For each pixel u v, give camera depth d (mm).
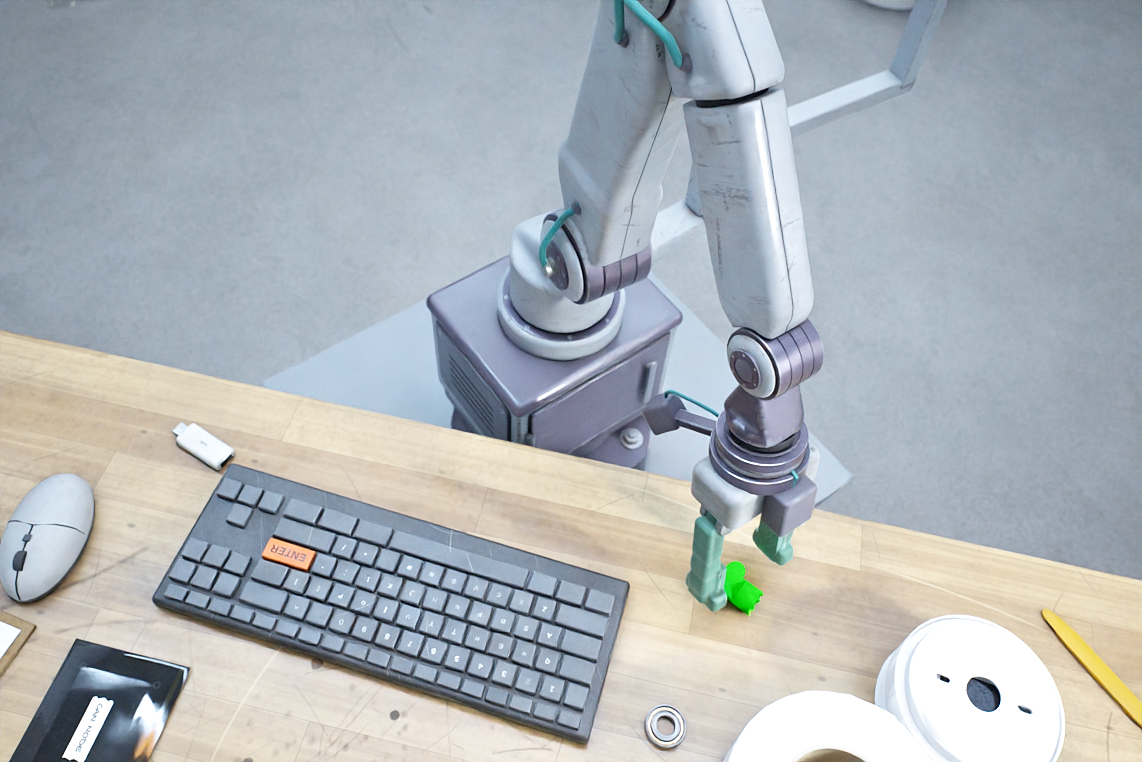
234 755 694
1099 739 733
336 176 2097
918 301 1970
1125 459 1768
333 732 707
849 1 2593
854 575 802
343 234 1997
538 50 2396
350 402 1110
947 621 736
